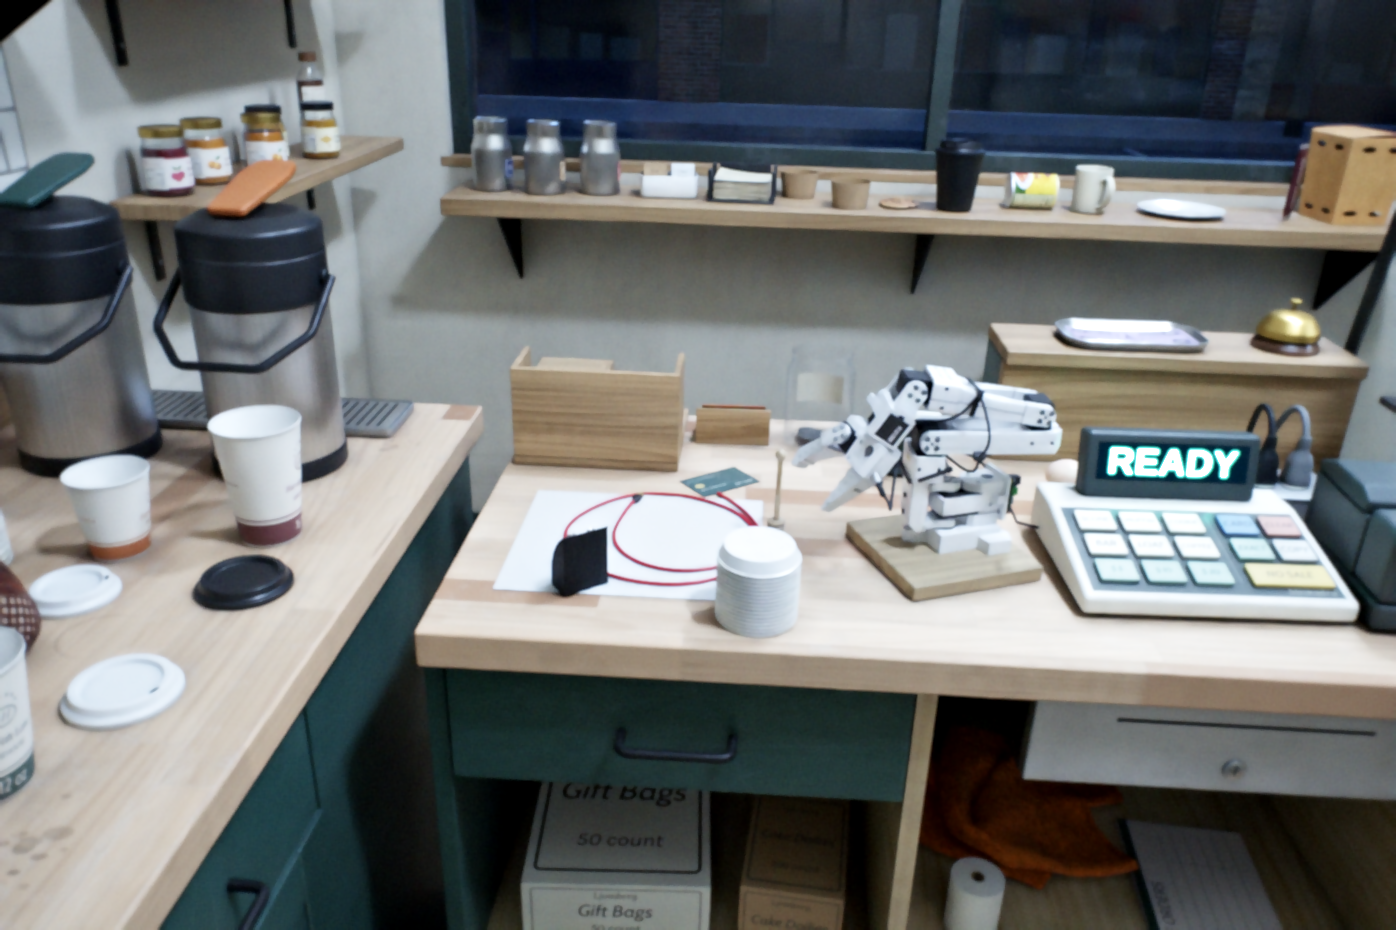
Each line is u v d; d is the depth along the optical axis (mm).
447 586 1085
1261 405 1273
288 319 1223
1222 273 2610
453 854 1141
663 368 2786
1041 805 1443
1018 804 1430
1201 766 1035
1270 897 1341
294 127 2311
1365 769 1026
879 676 998
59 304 1219
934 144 2570
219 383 1239
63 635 986
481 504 2974
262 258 1182
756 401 2808
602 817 1340
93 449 1292
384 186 2638
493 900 1321
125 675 913
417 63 2518
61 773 815
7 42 1423
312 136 2081
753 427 1438
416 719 1371
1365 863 1267
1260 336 1392
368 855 1212
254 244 1173
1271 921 1297
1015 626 1045
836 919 1227
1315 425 1382
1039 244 2606
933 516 1149
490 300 2739
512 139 2620
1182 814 1475
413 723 1359
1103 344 1359
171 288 1245
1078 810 1457
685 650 998
